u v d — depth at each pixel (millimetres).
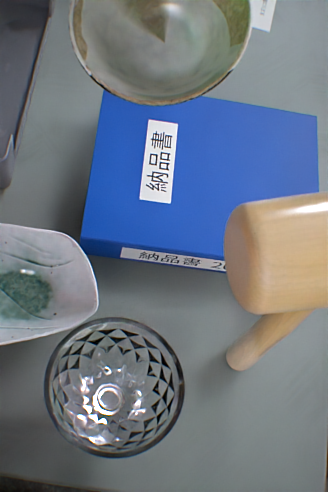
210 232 596
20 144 652
